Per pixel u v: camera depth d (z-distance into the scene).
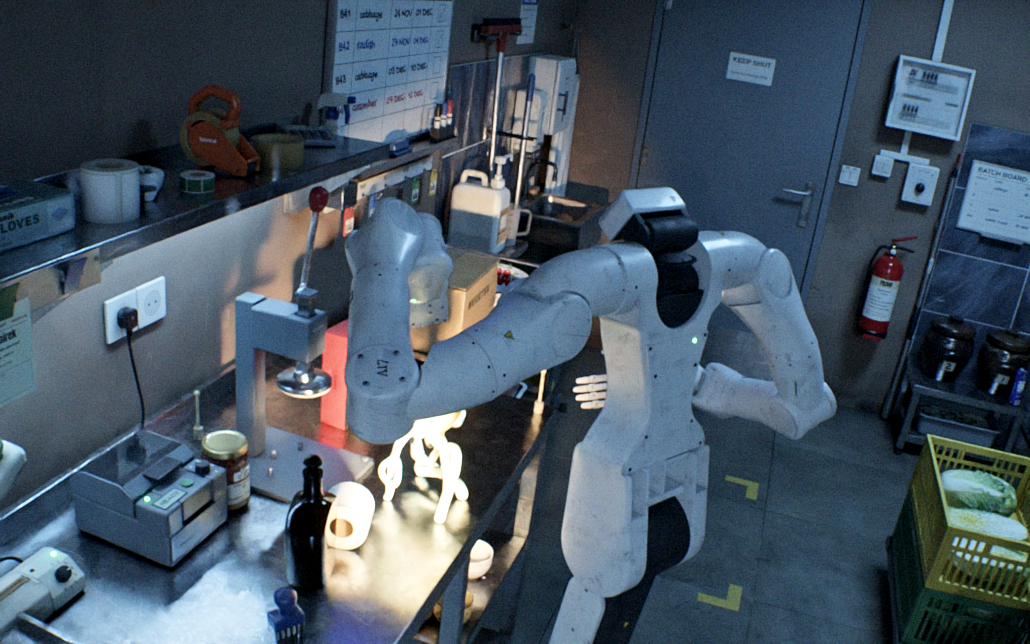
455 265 2.434
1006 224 3.810
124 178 1.233
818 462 3.792
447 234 3.153
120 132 1.485
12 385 1.051
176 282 1.746
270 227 2.045
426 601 1.400
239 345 1.619
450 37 2.742
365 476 1.715
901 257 4.042
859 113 3.899
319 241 2.291
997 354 3.726
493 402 2.074
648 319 1.262
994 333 3.776
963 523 2.589
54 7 1.264
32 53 1.247
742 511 3.361
